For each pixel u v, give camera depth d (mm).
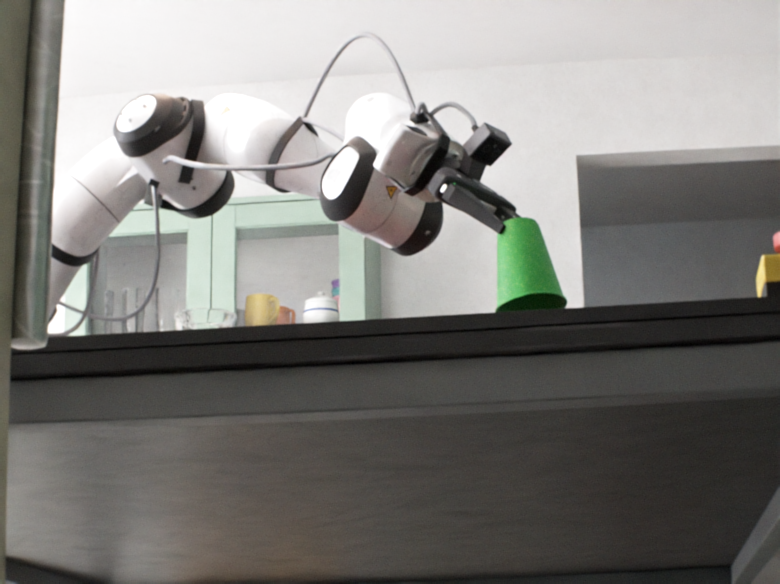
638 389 1172
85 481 1762
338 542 2356
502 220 1949
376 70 4564
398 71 2049
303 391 1210
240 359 1214
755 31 4319
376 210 2056
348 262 4105
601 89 4492
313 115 4578
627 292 5939
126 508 1978
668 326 1171
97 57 4419
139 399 1228
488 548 2476
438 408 1200
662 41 4387
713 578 2914
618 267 5968
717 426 1504
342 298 4082
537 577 2965
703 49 4439
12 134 181
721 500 2018
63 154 4645
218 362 1216
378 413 1214
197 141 2284
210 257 4155
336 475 1735
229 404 1216
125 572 2793
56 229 2333
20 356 1242
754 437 1570
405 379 1201
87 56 4409
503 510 2043
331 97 4585
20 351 1242
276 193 4529
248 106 2251
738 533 2395
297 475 1731
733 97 4438
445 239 4432
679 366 1172
